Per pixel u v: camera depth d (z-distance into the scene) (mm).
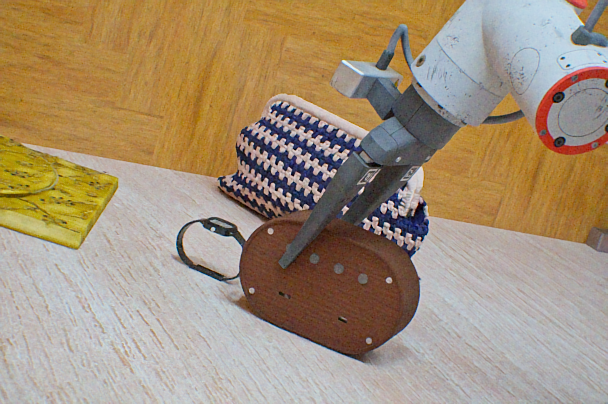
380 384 1323
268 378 1253
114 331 1247
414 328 1510
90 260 1400
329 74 1864
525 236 2067
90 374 1146
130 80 1752
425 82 1292
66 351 1174
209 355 1262
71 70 1716
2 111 1697
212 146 1828
